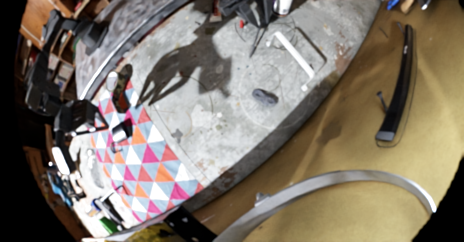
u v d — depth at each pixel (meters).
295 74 0.338
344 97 0.225
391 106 0.079
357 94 0.184
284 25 0.378
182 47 0.363
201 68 0.345
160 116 0.314
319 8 0.400
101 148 0.278
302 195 0.091
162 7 0.457
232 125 0.308
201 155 0.290
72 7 0.604
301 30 0.373
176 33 0.377
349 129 0.138
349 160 0.096
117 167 0.266
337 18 0.391
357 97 0.178
